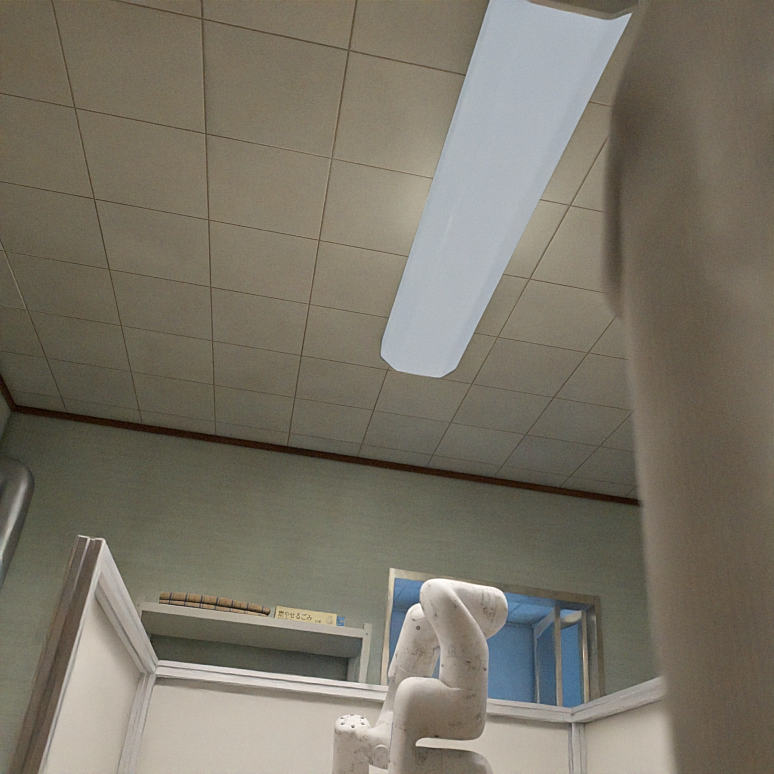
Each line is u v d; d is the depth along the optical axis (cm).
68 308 250.6
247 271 226.4
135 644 183.2
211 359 270.9
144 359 274.6
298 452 326.2
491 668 528.9
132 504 303.8
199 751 214.2
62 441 311.1
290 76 166.8
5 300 249.6
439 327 224.2
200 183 196.9
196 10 155.1
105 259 227.0
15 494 261.0
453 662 132.5
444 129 175.8
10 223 216.4
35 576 284.1
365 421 301.7
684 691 37.8
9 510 258.1
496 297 227.6
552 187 188.4
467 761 126.6
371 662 290.9
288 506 315.0
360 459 329.8
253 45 161.0
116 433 316.9
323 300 235.7
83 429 315.2
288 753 217.9
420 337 229.4
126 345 267.4
